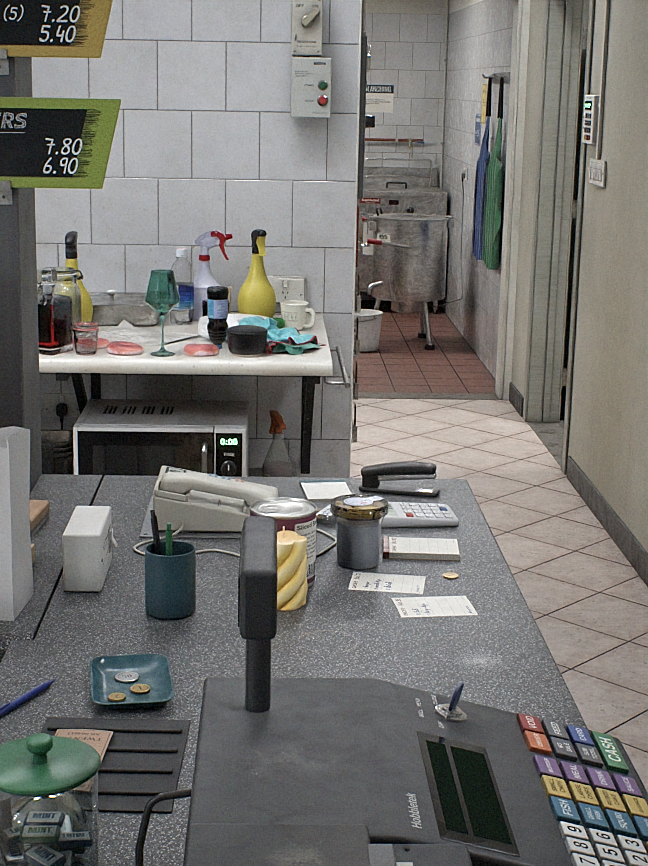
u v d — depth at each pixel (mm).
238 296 4218
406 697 1295
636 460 4993
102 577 2124
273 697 1272
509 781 1182
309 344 3867
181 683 1800
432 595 2129
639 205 4990
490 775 1180
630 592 4733
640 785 1246
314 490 2642
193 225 4377
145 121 4300
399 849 1031
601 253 5557
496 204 7795
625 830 1140
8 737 1642
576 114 6773
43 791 1233
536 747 1253
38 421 2718
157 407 3987
